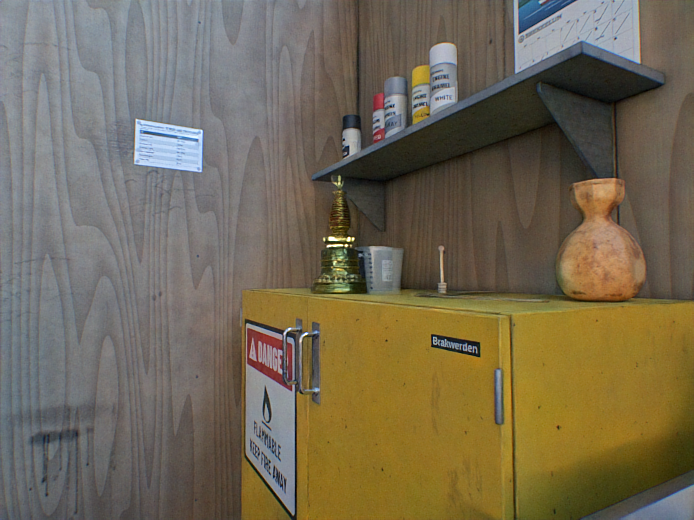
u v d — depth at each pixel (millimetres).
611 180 690
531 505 506
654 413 636
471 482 530
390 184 1528
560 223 950
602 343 582
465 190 1205
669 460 650
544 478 518
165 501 1349
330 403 866
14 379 1182
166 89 1395
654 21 791
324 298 904
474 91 1181
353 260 1065
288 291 1232
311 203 1623
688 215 741
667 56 772
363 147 1694
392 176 1481
